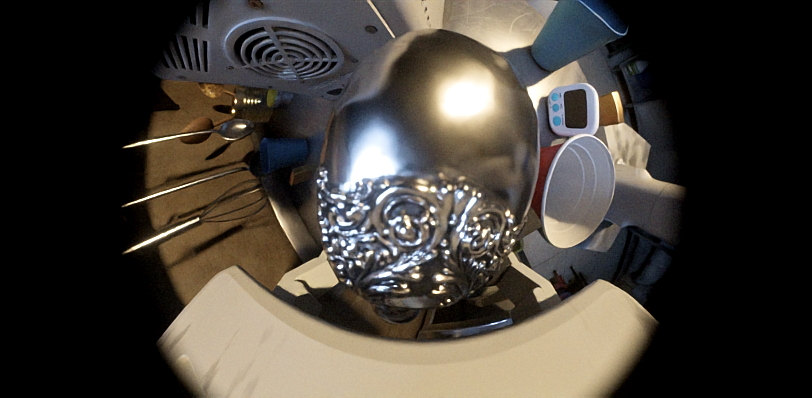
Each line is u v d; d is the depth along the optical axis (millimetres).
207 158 111
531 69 75
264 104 196
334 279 61
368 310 370
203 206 96
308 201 291
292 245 276
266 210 254
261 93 174
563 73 52
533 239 851
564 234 57
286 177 306
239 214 180
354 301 353
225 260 116
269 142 145
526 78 85
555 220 71
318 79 85
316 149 232
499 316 322
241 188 199
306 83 87
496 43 78
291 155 198
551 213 80
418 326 485
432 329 444
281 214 280
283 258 249
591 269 541
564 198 72
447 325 428
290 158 198
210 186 118
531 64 72
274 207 267
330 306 284
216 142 132
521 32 52
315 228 316
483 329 329
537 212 70
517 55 75
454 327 399
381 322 374
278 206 279
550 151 54
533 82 83
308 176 241
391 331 376
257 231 213
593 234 141
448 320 690
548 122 95
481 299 957
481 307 876
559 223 67
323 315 252
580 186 52
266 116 227
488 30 71
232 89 153
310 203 290
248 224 196
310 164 231
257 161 190
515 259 51
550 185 96
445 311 717
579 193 54
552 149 53
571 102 51
